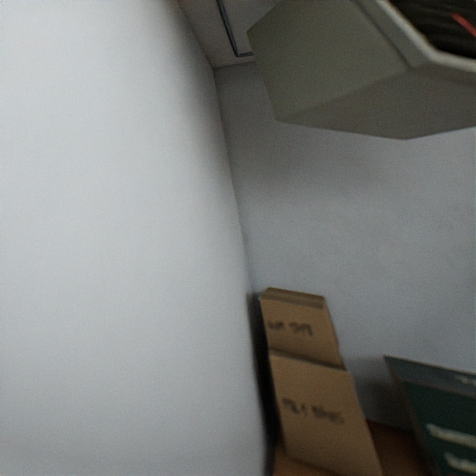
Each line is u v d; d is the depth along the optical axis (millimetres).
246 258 879
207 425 340
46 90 236
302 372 555
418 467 493
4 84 198
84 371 194
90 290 221
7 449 139
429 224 754
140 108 414
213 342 431
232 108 1243
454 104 490
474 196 750
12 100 200
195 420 317
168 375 291
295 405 533
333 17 543
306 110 559
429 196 789
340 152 952
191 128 673
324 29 558
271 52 704
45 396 164
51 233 200
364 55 464
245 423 465
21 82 213
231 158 1103
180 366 318
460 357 608
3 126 187
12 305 161
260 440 515
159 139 453
